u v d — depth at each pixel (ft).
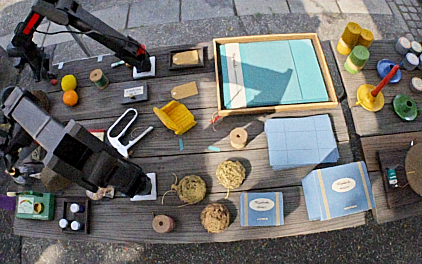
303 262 4.484
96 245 4.914
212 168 2.660
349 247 4.480
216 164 2.672
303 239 4.647
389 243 4.378
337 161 2.563
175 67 3.085
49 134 1.299
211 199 2.544
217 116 2.863
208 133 2.804
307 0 6.878
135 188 2.375
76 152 1.361
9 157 1.757
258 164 2.633
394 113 2.825
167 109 2.879
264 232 2.380
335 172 2.113
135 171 2.258
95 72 3.002
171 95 3.016
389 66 2.924
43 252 4.904
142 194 2.470
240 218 2.451
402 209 2.409
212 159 2.695
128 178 2.090
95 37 2.490
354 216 2.339
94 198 2.593
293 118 2.783
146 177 2.419
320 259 4.467
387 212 2.422
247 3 6.979
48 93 3.221
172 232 2.453
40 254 4.889
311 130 2.636
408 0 6.745
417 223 4.442
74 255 4.855
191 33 6.702
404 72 3.023
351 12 6.619
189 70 3.121
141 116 2.951
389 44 3.205
